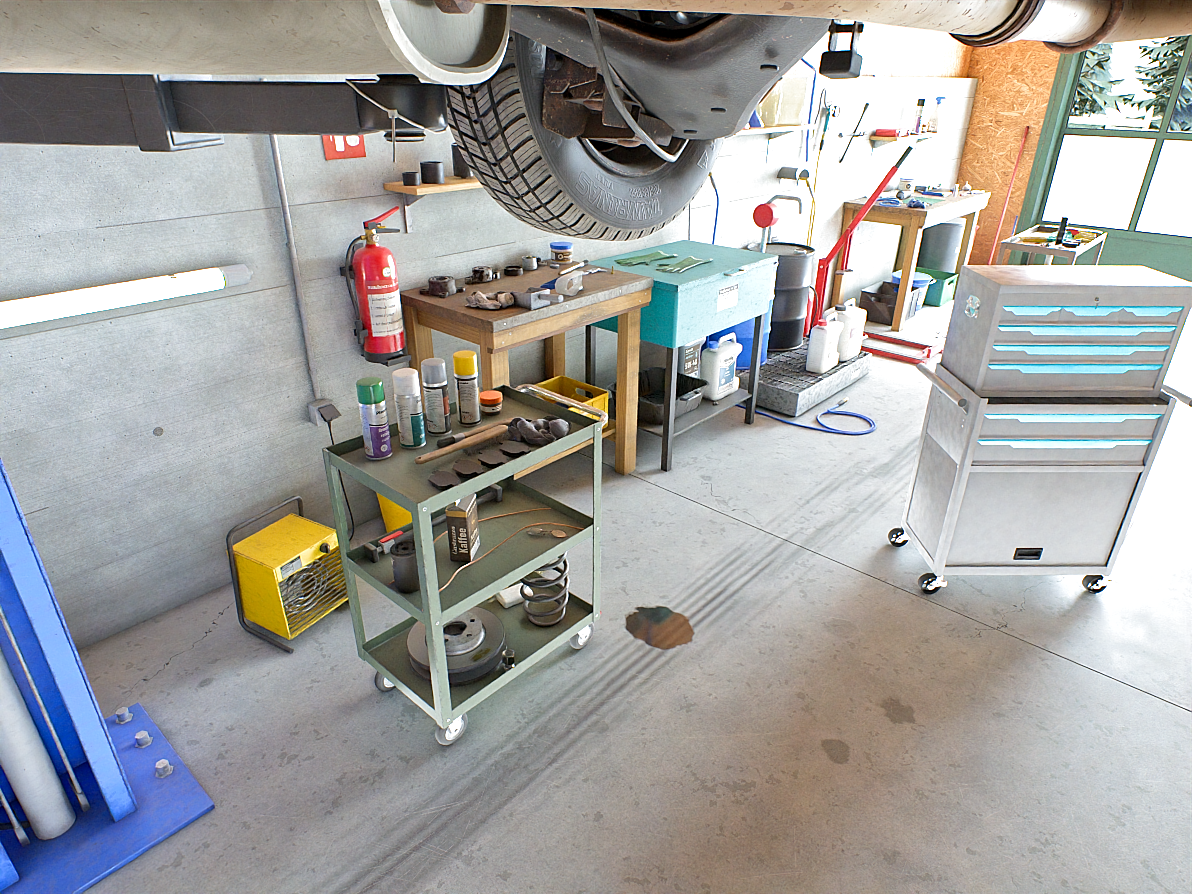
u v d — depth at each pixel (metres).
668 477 3.413
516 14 0.960
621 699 2.193
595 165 1.274
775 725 2.110
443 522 2.186
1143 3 0.733
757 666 2.321
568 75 1.060
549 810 1.859
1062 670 2.317
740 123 1.094
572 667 2.310
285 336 2.550
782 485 3.355
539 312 2.631
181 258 2.235
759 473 3.455
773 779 1.947
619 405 3.293
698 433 3.838
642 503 3.203
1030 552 2.608
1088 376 2.368
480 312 2.587
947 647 2.407
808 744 2.051
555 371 3.522
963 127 6.640
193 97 0.964
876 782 1.942
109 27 0.366
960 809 1.872
